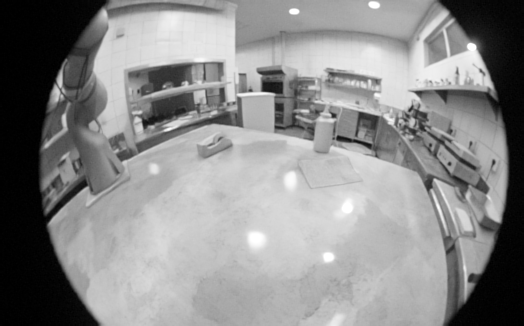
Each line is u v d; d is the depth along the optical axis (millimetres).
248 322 115
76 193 475
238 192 361
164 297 118
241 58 4301
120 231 196
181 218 274
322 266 193
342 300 135
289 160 506
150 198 317
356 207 304
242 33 2914
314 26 2374
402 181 377
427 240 172
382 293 123
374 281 148
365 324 87
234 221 281
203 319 107
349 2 1034
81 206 191
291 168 460
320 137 532
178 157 543
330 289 155
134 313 61
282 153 555
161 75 2215
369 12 1106
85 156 208
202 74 5208
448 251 173
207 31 1364
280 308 136
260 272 189
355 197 334
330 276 175
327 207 312
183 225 258
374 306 109
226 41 1715
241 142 662
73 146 407
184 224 261
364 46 2240
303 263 202
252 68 4297
